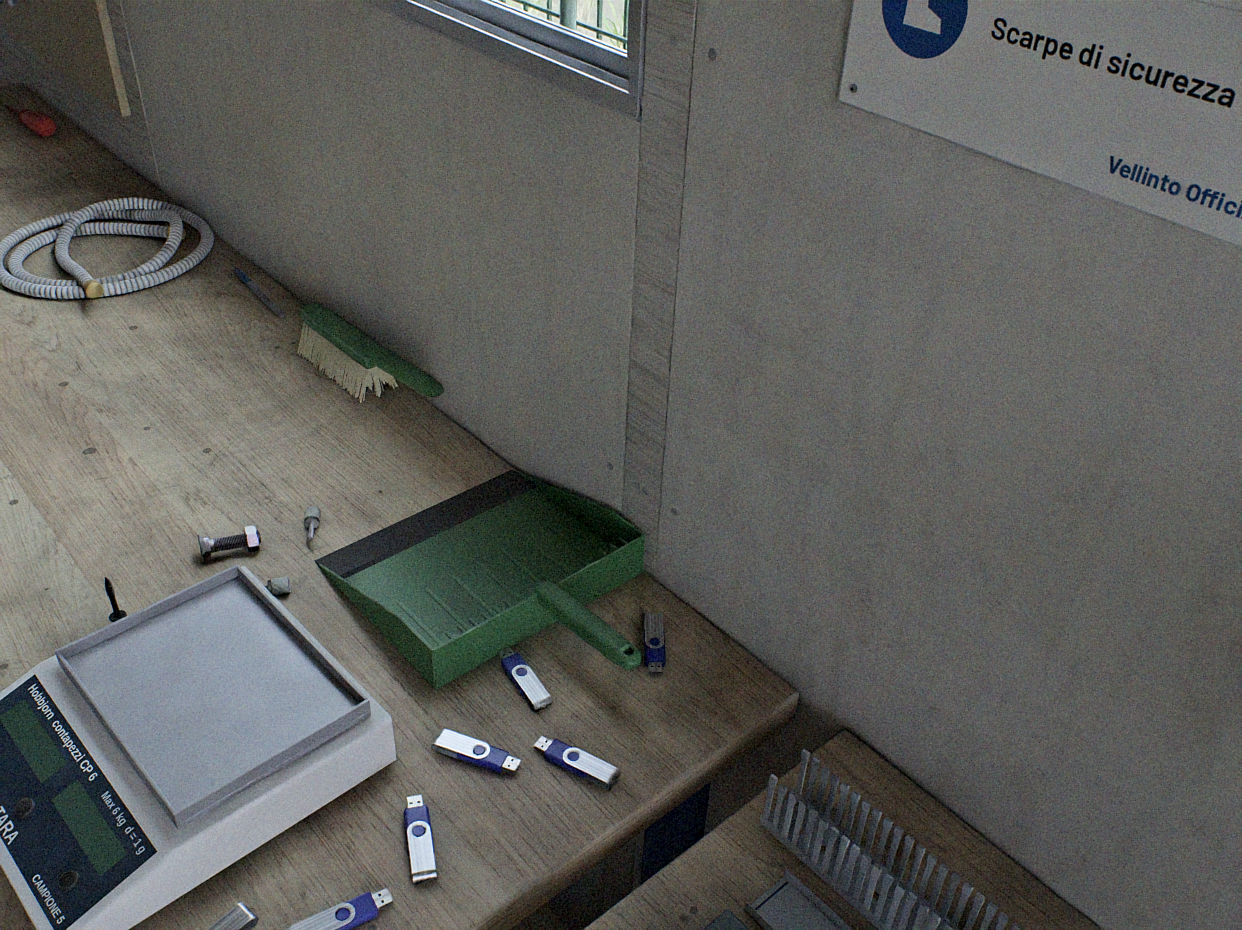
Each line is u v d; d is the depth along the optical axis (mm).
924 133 698
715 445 972
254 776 827
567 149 974
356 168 1280
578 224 1002
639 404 1034
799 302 832
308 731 867
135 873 779
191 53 1515
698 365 949
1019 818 860
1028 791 842
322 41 1230
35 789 838
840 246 783
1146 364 643
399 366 1274
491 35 990
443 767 922
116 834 801
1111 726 760
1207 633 678
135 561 1105
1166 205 598
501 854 859
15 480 1198
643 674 1013
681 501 1041
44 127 1932
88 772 840
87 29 1746
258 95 1405
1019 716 820
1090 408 681
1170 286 616
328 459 1250
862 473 849
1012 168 661
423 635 1035
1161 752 736
